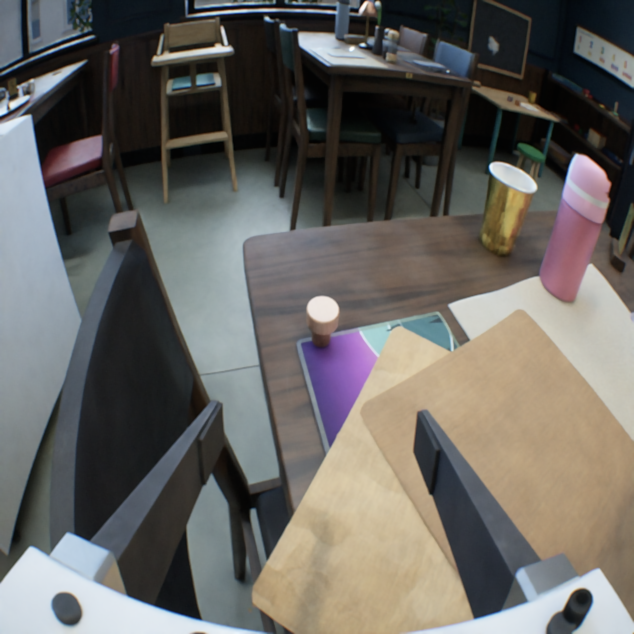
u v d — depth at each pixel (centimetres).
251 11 215.1
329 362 34.3
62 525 12.3
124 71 210.5
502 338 37.4
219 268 168.8
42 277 91.9
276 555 22.3
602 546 19.4
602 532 20.4
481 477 25.9
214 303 152.5
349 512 24.3
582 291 45.0
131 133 235.0
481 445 28.0
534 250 51.5
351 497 25.1
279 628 72.1
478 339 37.1
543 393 32.0
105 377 19.9
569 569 5.3
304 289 41.6
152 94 226.2
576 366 34.7
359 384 32.7
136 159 245.9
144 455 23.0
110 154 157.3
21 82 179.8
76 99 206.4
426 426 14.4
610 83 232.5
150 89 223.9
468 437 28.6
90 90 207.5
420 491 25.3
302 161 171.0
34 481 85.5
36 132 204.3
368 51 178.8
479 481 10.2
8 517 62.8
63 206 172.6
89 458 15.8
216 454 14.8
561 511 22.8
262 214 204.0
